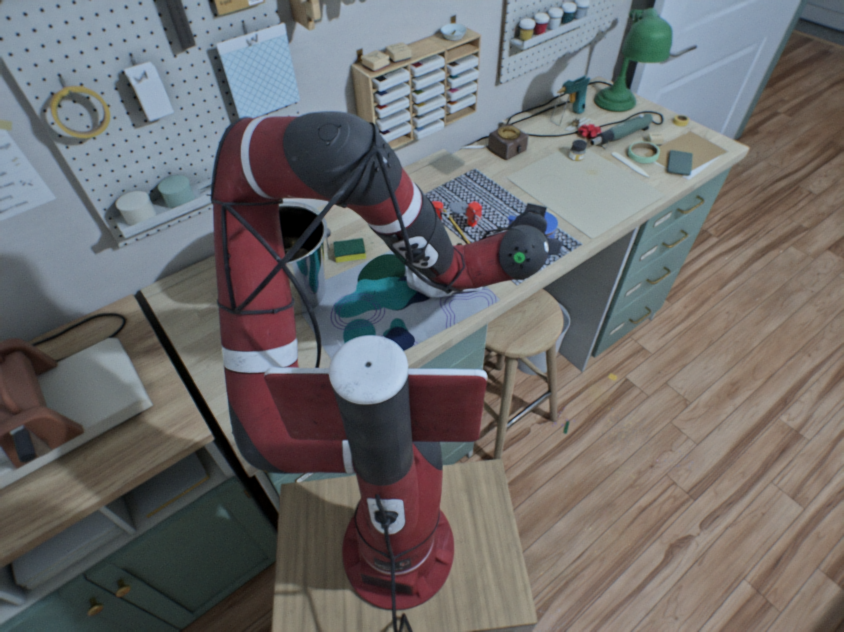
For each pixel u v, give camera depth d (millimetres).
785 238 2656
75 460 1066
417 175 1634
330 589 980
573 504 1845
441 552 995
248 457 798
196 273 1387
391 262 1397
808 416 2040
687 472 1909
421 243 812
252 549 1551
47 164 1077
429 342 1230
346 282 1355
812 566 1710
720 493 1860
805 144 3151
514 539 1029
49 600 1120
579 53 1879
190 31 1042
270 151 656
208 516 1300
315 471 804
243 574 1613
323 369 616
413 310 1291
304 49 1256
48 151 1065
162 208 1212
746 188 2909
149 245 1318
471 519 1054
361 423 574
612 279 1781
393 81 1342
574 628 1612
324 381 616
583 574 1705
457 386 616
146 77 1009
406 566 893
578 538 1774
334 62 1323
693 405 2078
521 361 2143
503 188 1582
